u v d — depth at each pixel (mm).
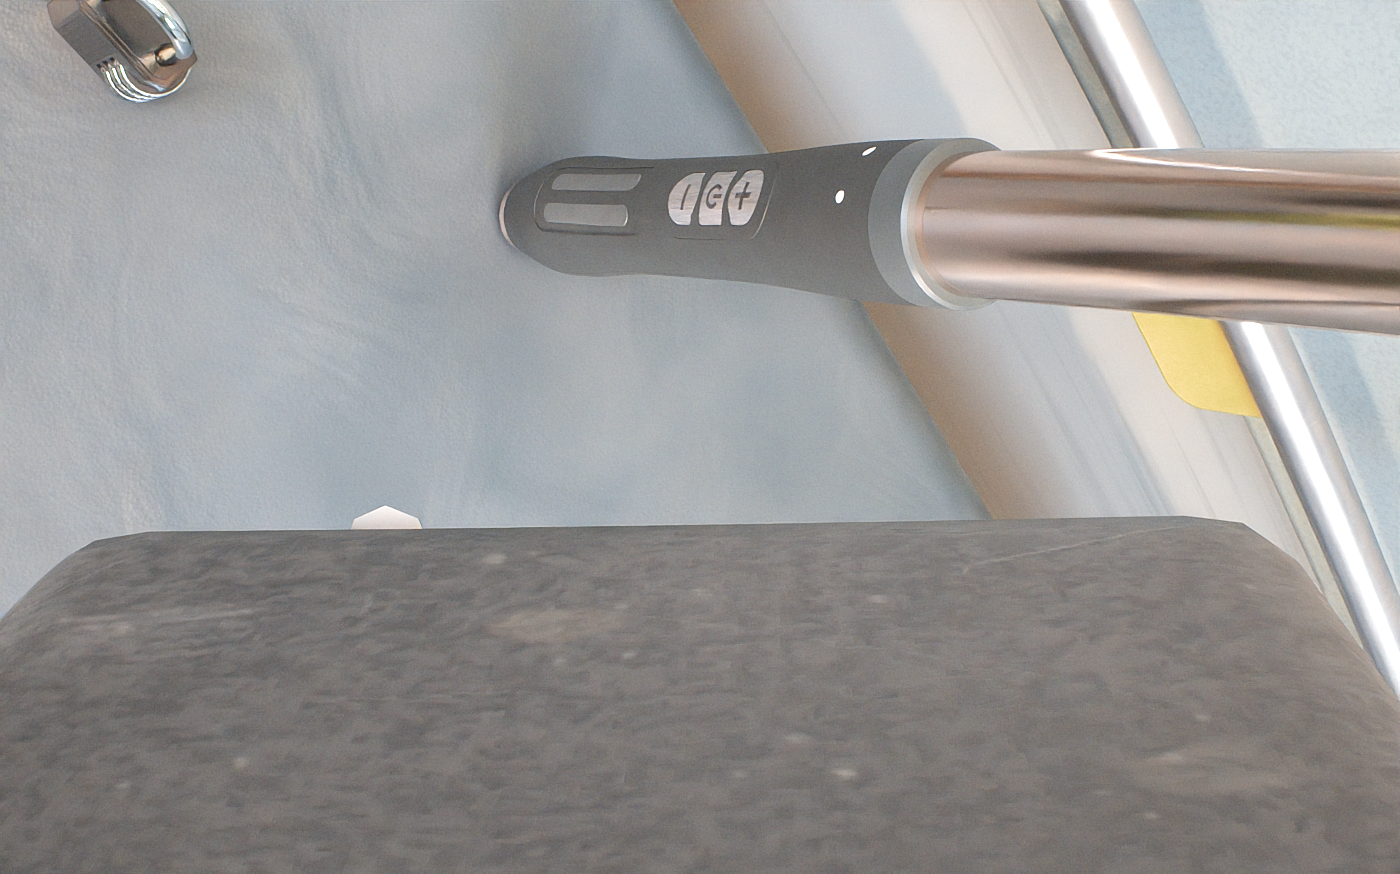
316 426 396
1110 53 415
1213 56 498
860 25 668
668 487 451
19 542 361
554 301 425
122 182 362
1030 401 791
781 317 463
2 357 353
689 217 327
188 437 379
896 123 702
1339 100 470
